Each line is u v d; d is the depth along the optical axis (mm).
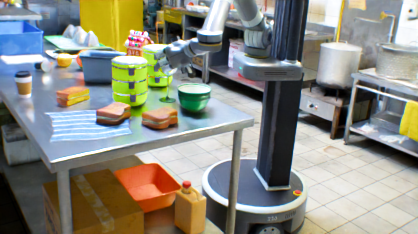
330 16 4092
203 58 4984
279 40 2002
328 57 3570
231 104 4328
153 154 3077
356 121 3708
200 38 1373
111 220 1515
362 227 2343
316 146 3407
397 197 2690
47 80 1956
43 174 2307
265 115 2196
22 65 2195
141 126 1476
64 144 1294
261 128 2264
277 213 2010
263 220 2007
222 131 1555
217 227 2110
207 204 2152
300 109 3978
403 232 2320
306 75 4463
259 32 1923
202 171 2868
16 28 2798
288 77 1897
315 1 4216
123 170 2199
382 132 3333
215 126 1526
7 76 1979
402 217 2466
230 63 4905
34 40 2439
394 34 3564
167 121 1474
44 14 6717
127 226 1567
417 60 3106
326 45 3611
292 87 2004
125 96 1636
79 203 1607
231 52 4859
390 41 3604
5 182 2571
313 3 4241
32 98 1695
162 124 1456
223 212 2058
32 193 2116
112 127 1448
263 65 1855
